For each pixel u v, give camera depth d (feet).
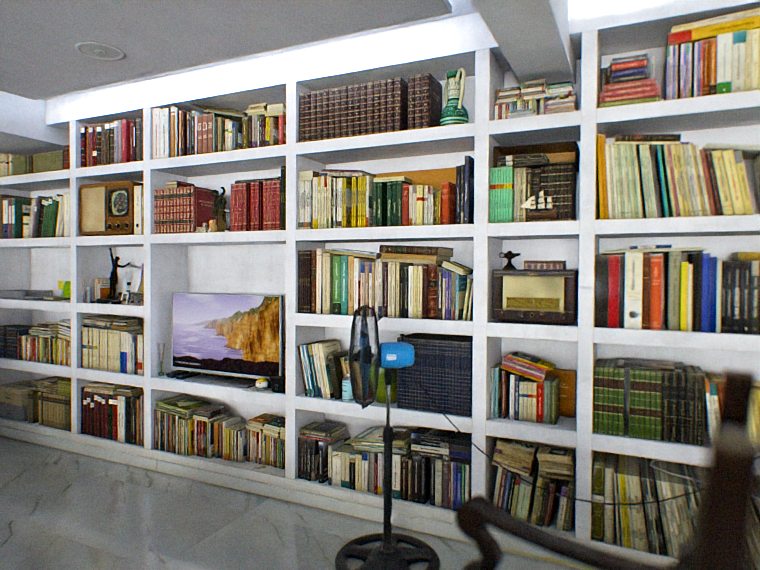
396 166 10.009
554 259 8.821
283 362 11.177
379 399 9.284
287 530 8.773
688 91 7.108
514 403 8.296
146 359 11.422
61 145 13.133
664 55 8.093
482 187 8.255
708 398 7.060
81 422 12.473
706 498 1.943
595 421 7.653
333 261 9.510
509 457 8.269
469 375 8.450
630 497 7.438
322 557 7.956
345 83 9.764
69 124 12.661
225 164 10.687
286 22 7.976
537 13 6.255
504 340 9.194
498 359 9.013
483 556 4.242
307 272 9.723
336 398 9.515
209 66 10.506
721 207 6.967
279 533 8.671
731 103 6.856
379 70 9.117
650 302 7.350
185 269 12.214
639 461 8.300
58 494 10.115
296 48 9.626
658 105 7.211
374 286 9.152
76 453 12.359
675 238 8.068
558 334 7.809
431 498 8.793
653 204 7.297
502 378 8.371
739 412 3.222
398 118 8.910
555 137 8.370
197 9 7.592
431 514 8.697
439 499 8.706
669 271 7.241
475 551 8.152
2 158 13.624
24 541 8.370
